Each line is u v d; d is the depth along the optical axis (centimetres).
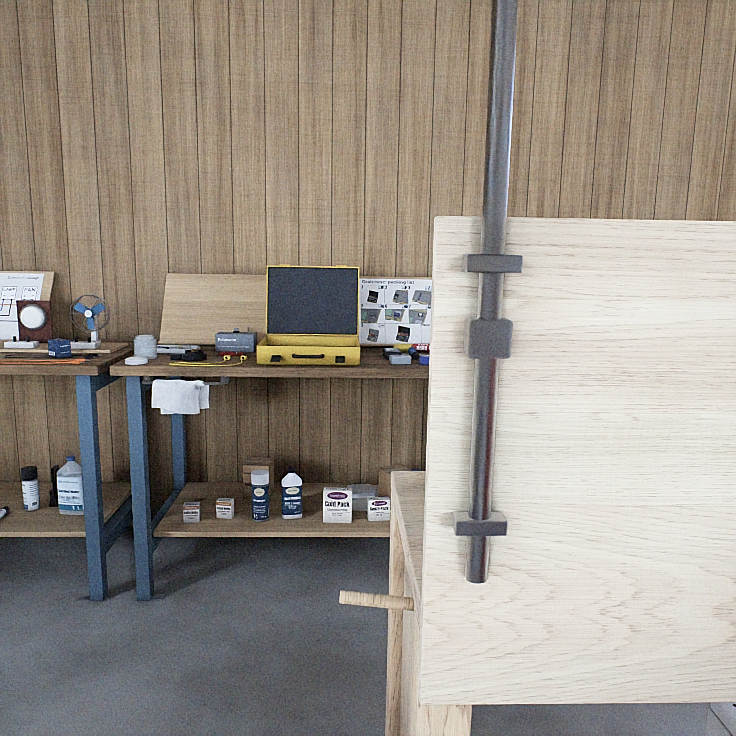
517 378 60.9
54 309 275.8
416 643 70.1
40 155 264.6
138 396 220.0
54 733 169.0
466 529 60.8
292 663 199.4
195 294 268.8
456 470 62.3
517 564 64.3
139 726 171.9
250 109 264.2
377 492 278.2
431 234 275.6
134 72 260.2
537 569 64.5
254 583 247.1
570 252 59.0
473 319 57.7
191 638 211.4
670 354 61.0
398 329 267.3
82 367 214.1
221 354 237.5
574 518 63.6
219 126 264.9
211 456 289.7
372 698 184.3
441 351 60.2
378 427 289.9
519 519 63.4
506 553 64.0
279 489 279.9
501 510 63.2
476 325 57.5
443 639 65.5
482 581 62.1
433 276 59.7
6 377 280.3
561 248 58.9
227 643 209.0
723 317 60.5
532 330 60.1
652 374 61.3
